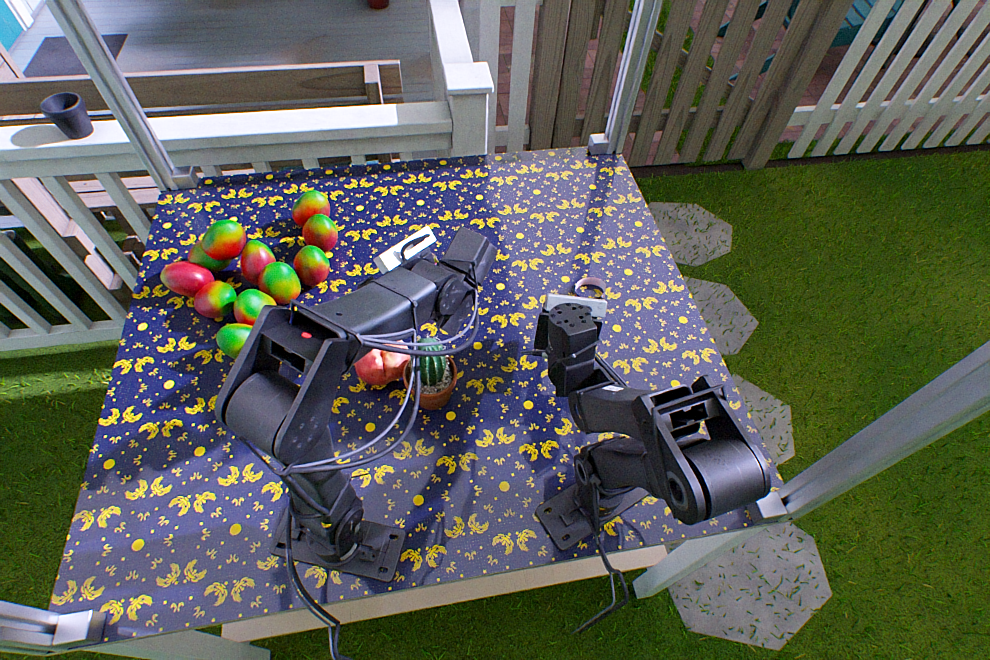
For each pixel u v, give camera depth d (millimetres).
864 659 1436
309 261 1003
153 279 1066
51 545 1532
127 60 2997
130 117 1064
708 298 2138
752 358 1982
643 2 1054
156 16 3291
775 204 2480
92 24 948
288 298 1012
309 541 729
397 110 1337
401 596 1276
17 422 1742
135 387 927
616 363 988
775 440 1792
